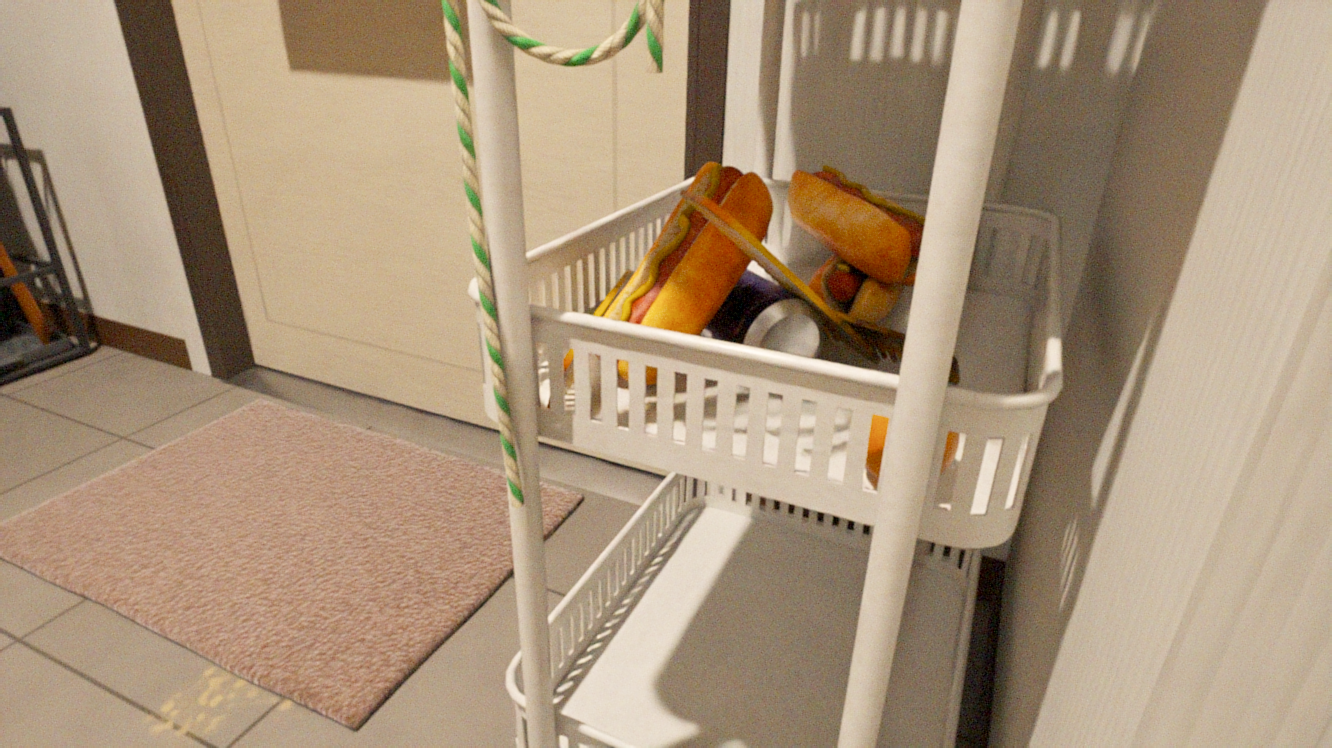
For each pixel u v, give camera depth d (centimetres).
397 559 89.1
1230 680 21.6
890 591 34.6
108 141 120.7
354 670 74.3
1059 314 40.1
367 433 114.6
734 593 74.6
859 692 37.6
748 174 46.1
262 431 114.6
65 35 115.3
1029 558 61.8
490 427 117.0
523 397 40.0
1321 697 20.7
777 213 70.7
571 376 46.2
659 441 39.7
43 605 82.8
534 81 91.3
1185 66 39.7
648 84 85.5
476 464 107.6
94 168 124.9
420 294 112.5
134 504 97.7
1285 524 19.5
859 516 36.4
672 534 82.7
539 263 49.0
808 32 71.2
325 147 109.3
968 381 49.9
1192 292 28.2
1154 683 22.7
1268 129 23.3
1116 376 40.2
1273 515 19.5
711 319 48.8
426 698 72.8
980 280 65.4
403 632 78.8
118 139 119.5
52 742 67.8
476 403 116.3
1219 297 24.6
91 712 70.7
